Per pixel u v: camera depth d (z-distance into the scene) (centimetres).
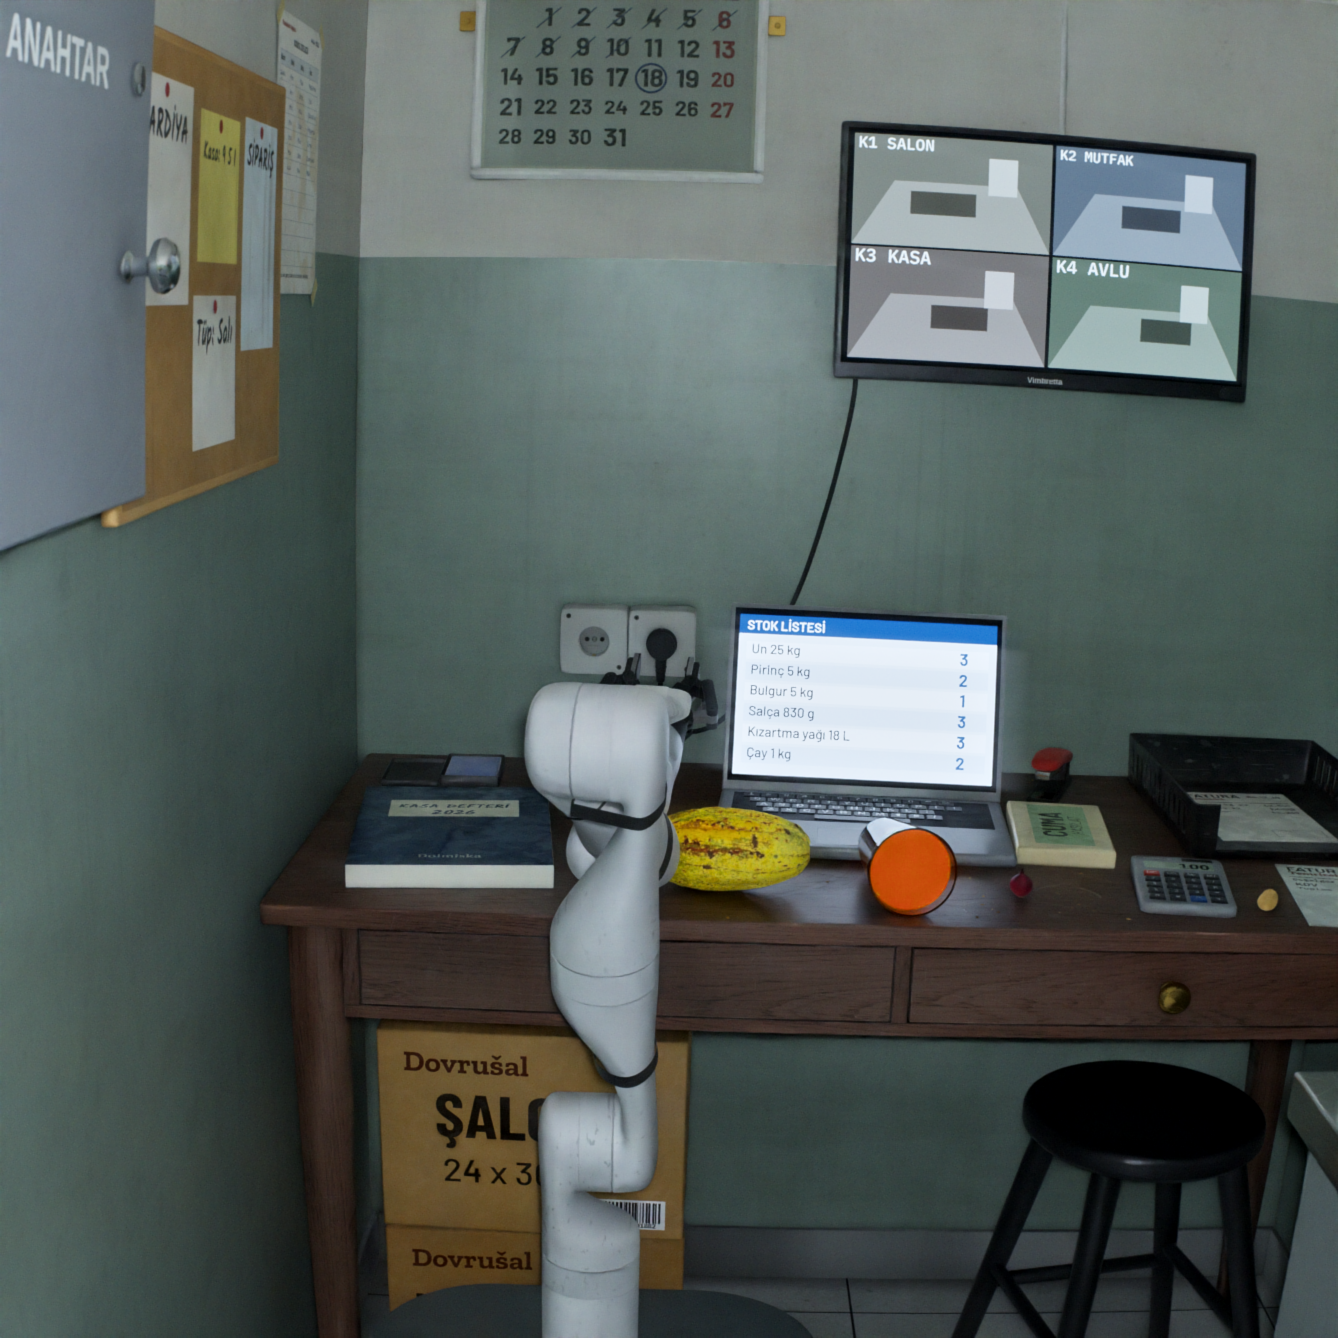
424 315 222.2
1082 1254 200.1
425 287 221.2
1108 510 228.0
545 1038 207.8
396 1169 212.7
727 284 221.0
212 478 151.5
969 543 229.3
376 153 216.7
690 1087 248.9
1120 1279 255.6
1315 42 211.5
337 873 186.0
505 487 227.8
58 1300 120.4
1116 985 181.3
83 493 96.7
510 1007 182.3
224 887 168.9
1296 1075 132.3
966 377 217.5
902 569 230.2
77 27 87.7
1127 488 227.2
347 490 222.3
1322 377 223.0
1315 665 232.9
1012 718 235.1
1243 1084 248.6
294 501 192.7
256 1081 183.0
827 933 176.0
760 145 214.1
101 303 97.0
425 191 218.0
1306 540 228.6
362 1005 182.6
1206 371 216.7
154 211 128.6
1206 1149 197.8
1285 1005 181.9
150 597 141.5
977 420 225.2
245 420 161.7
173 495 140.1
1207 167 210.0
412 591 231.3
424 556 230.1
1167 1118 206.5
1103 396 224.2
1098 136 215.5
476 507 228.5
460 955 180.9
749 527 229.0
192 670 155.2
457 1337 184.0
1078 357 216.5
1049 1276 226.7
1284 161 215.7
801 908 180.1
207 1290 162.2
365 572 230.7
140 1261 140.9
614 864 146.2
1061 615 231.6
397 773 224.4
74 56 87.8
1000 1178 252.4
